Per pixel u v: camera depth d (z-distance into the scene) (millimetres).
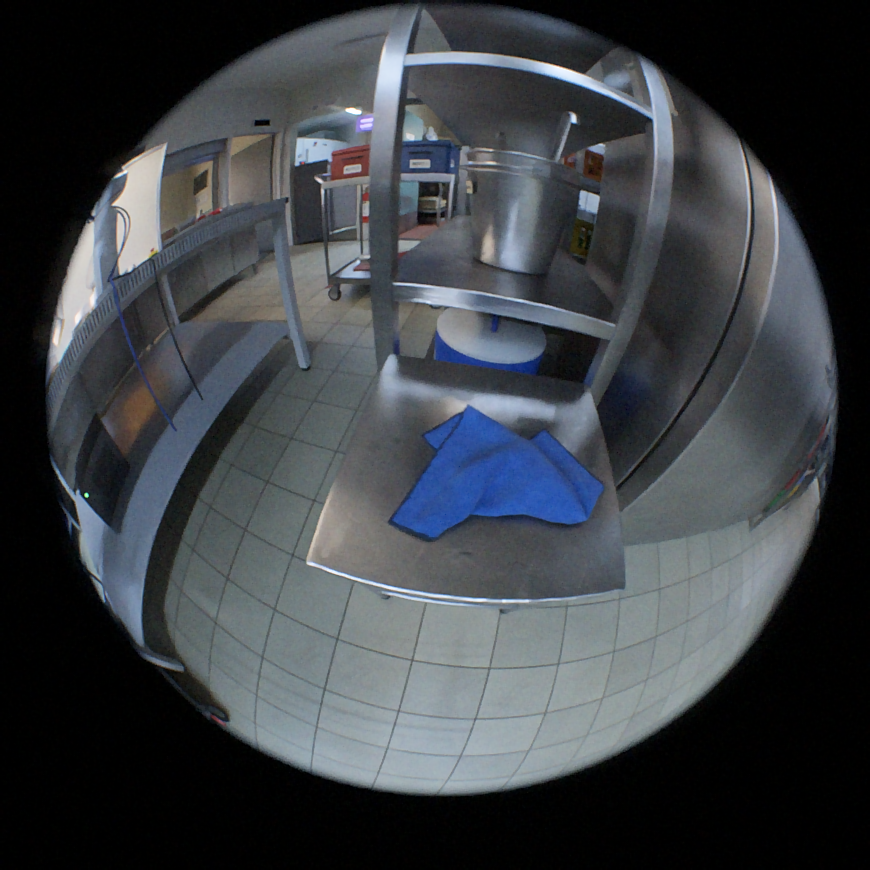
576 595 210
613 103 125
